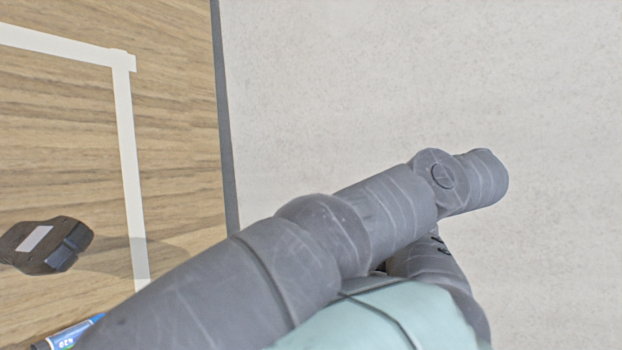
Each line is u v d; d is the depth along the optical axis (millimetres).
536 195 603
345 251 67
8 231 441
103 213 556
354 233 69
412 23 666
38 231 403
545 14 566
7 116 456
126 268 581
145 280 608
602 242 566
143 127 626
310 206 70
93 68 557
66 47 523
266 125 850
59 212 502
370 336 51
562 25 557
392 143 712
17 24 471
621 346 568
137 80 621
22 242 399
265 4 812
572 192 578
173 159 675
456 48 636
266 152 860
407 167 87
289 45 796
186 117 707
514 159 613
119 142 586
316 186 806
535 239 612
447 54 644
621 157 541
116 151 581
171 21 690
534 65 582
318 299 57
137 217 604
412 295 61
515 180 616
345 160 764
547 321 617
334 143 772
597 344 584
